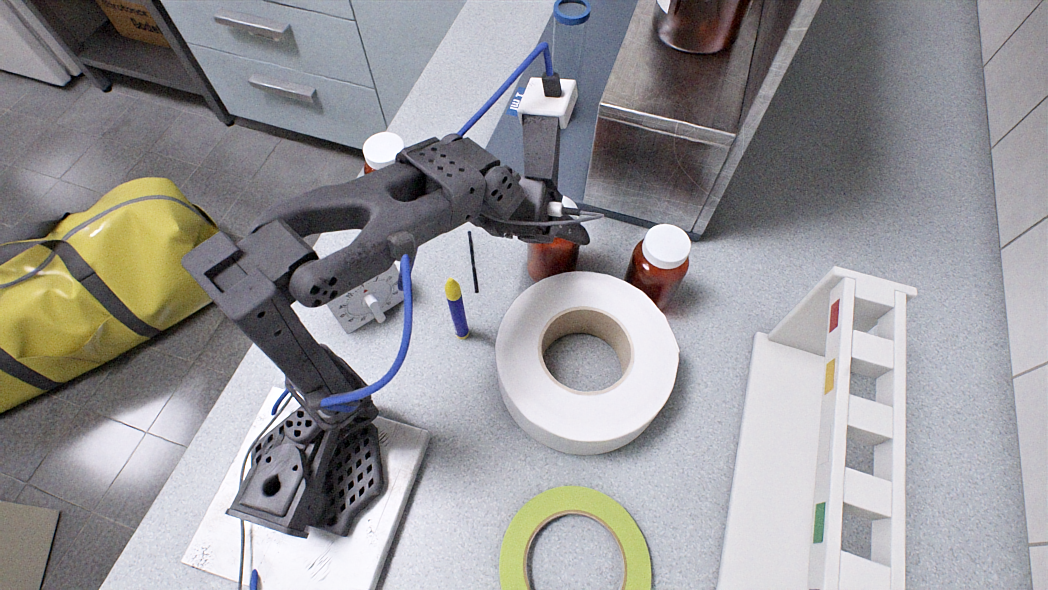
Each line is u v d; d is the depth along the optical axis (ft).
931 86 2.288
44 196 5.749
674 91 1.559
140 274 4.424
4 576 3.715
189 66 5.483
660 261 1.517
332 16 4.237
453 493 1.515
